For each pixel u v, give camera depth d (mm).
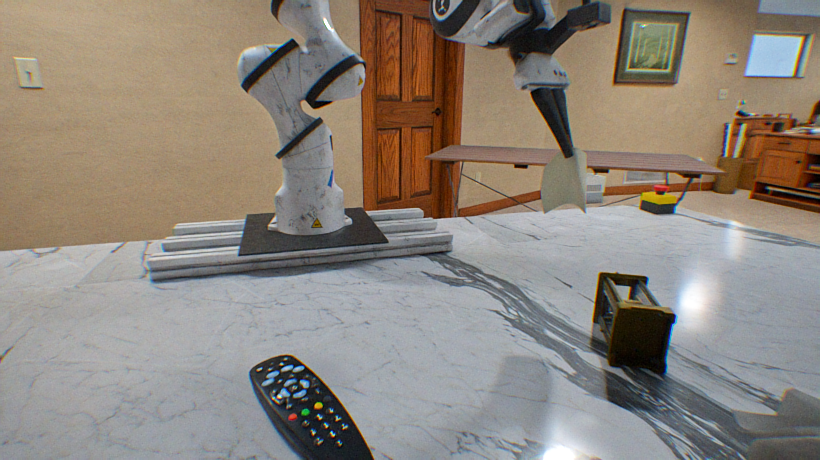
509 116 3945
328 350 580
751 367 557
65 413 463
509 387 510
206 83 2198
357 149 2901
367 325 645
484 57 3551
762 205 4432
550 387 511
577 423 456
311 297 733
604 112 4517
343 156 2838
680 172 2025
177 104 2131
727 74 4784
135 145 2051
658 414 471
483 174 3871
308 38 847
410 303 715
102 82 1920
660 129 4754
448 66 3394
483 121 3715
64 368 539
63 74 1828
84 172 1944
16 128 1768
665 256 947
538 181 4515
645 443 431
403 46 3106
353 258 898
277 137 2508
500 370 542
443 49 3369
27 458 407
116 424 448
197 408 471
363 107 2841
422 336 617
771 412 477
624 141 4676
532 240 1043
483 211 3964
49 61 1792
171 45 2063
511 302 723
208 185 2309
